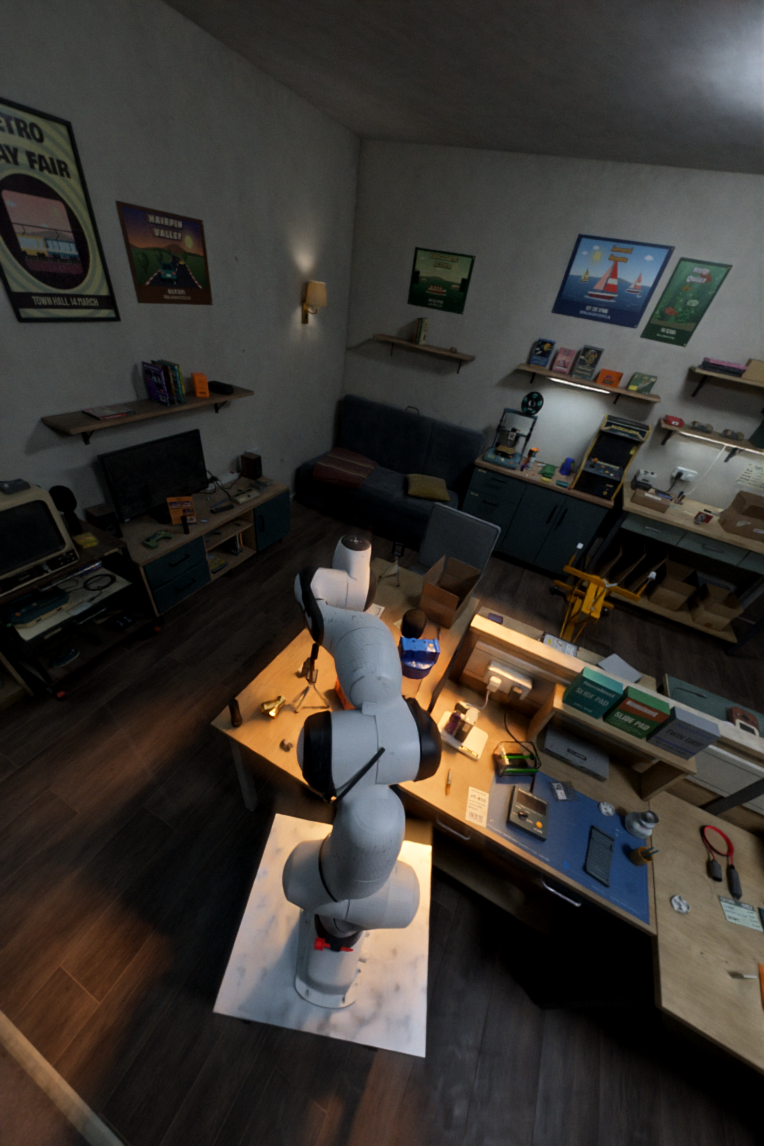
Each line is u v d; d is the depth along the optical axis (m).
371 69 1.768
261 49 1.779
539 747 1.231
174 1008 1.217
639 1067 1.267
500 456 3.120
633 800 1.142
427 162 2.652
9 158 1.362
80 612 1.810
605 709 1.047
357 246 3.110
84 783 1.659
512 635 1.198
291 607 2.670
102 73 1.482
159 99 1.665
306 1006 0.797
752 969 0.901
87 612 1.834
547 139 2.157
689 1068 1.282
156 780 1.710
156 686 2.059
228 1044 1.178
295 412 3.327
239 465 2.984
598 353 2.738
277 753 1.133
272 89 2.069
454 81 1.732
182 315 2.128
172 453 2.226
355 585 0.824
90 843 1.504
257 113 2.050
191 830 1.586
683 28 1.170
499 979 1.380
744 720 1.434
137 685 2.047
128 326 1.912
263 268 2.466
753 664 2.939
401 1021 0.800
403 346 3.362
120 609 2.211
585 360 2.791
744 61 1.259
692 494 3.000
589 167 2.338
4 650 1.915
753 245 2.221
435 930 1.457
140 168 1.703
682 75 1.388
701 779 1.131
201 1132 1.056
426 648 1.124
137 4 1.491
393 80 1.830
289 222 2.500
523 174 2.478
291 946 0.862
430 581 1.668
